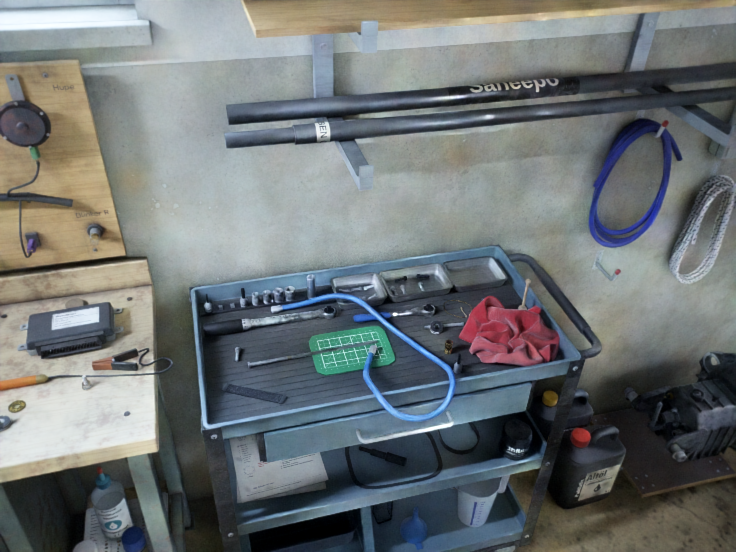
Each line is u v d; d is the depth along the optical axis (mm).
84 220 1412
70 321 1397
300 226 1613
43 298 1504
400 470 1655
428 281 1718
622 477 2224
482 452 1706
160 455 1817
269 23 998
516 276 1694
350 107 1332
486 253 1787
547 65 1532
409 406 1396
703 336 2316
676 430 2105
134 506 1865
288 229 1609
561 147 1680
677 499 2164
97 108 1325
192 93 1356
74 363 1351
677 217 1937
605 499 2155
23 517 1342
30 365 1344
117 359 1347
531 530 1836
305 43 1355
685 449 2097
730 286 2191
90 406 1262
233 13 1286
